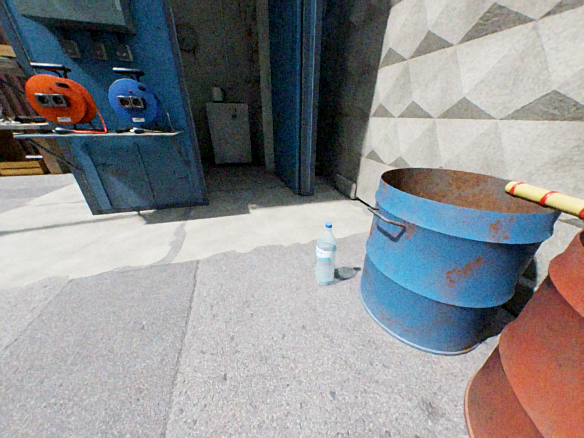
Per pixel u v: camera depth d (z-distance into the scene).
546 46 0.672
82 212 1.641
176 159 1.586
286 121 1.977
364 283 0.853
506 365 0.437
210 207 1.758
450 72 0.979
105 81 1.294
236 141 3.044
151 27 1.248
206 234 1.362
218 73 3.125
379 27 1.378
